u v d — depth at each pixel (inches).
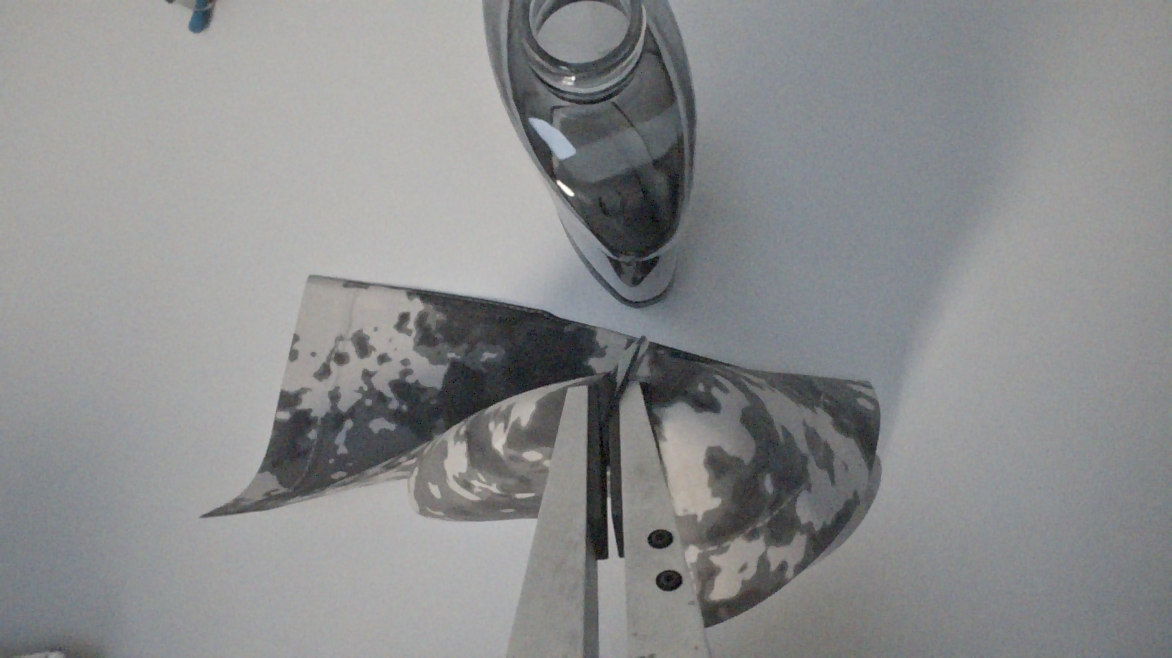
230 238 15.22
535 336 14.61
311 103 15.31
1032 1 14.57
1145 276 14.10
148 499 14.96
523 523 14.49
